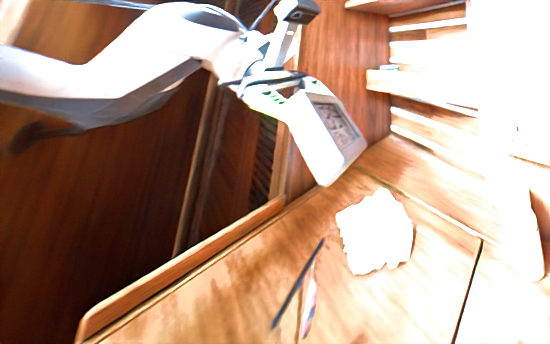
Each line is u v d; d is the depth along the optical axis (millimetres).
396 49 754
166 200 636
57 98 214
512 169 361
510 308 233
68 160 321
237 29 358
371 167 511
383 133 673
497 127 366
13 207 260
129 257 494
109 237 424
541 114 329
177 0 568
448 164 514
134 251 510
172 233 702
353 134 287
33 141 264
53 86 213
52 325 327
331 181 180
